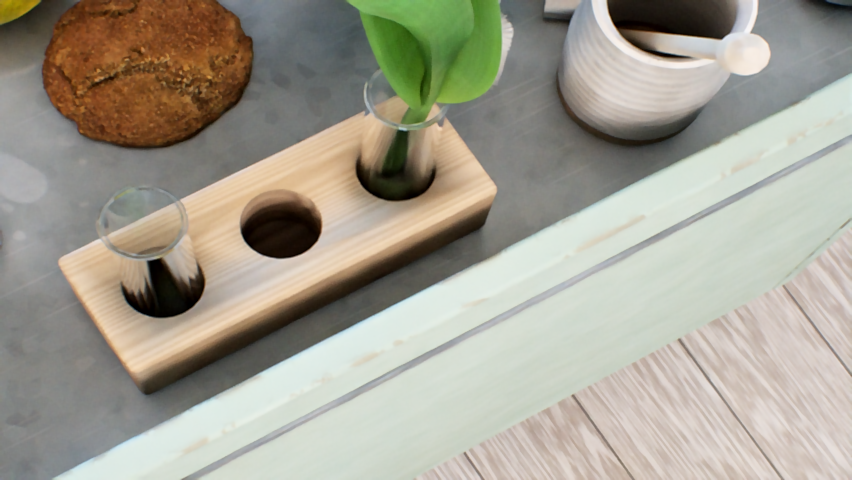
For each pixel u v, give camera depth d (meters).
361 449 1.122
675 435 1.650
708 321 1.533
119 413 0.844
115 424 0.843
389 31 0.631
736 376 1.668
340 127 0.823
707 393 1.662
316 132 0.887
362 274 0.838
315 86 0.893
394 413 1.042
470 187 0.819
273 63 0.895
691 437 1.650
